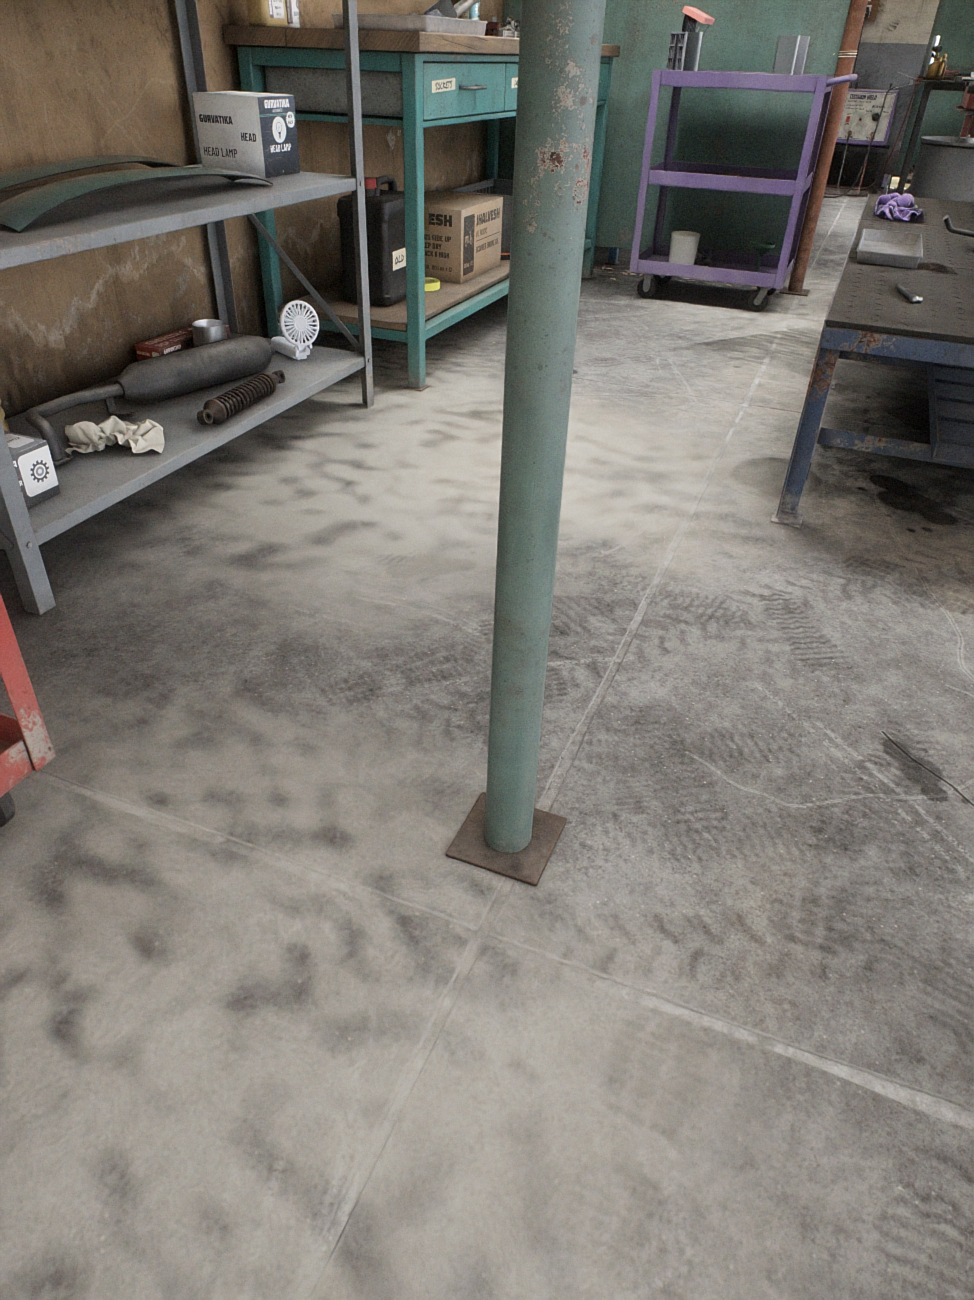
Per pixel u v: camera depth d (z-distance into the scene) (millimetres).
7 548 1417
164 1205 739
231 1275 699
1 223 1367
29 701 987
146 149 2053
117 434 1694
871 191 6751
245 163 1996
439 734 1257
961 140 3541
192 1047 856
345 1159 774
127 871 1034
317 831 1095
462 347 2888
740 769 1215
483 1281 701
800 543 1790
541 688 938
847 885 1050
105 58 1888
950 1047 880
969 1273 716
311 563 1659
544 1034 879
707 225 3721
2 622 926
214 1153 775
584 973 942
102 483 1598
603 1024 890
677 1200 755
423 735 1254
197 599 1540
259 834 1088
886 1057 869
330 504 1874
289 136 2031
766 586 1639
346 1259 711
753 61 3362
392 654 1419
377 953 951
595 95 632
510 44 2467
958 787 1198
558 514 826
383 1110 811
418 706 1309
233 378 2079
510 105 2618
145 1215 733
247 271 2498
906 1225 744
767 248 3454
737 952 966
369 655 1415
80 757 1194
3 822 1064
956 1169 783
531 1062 854
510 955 954
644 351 2915
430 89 2155
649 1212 746
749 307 3417
